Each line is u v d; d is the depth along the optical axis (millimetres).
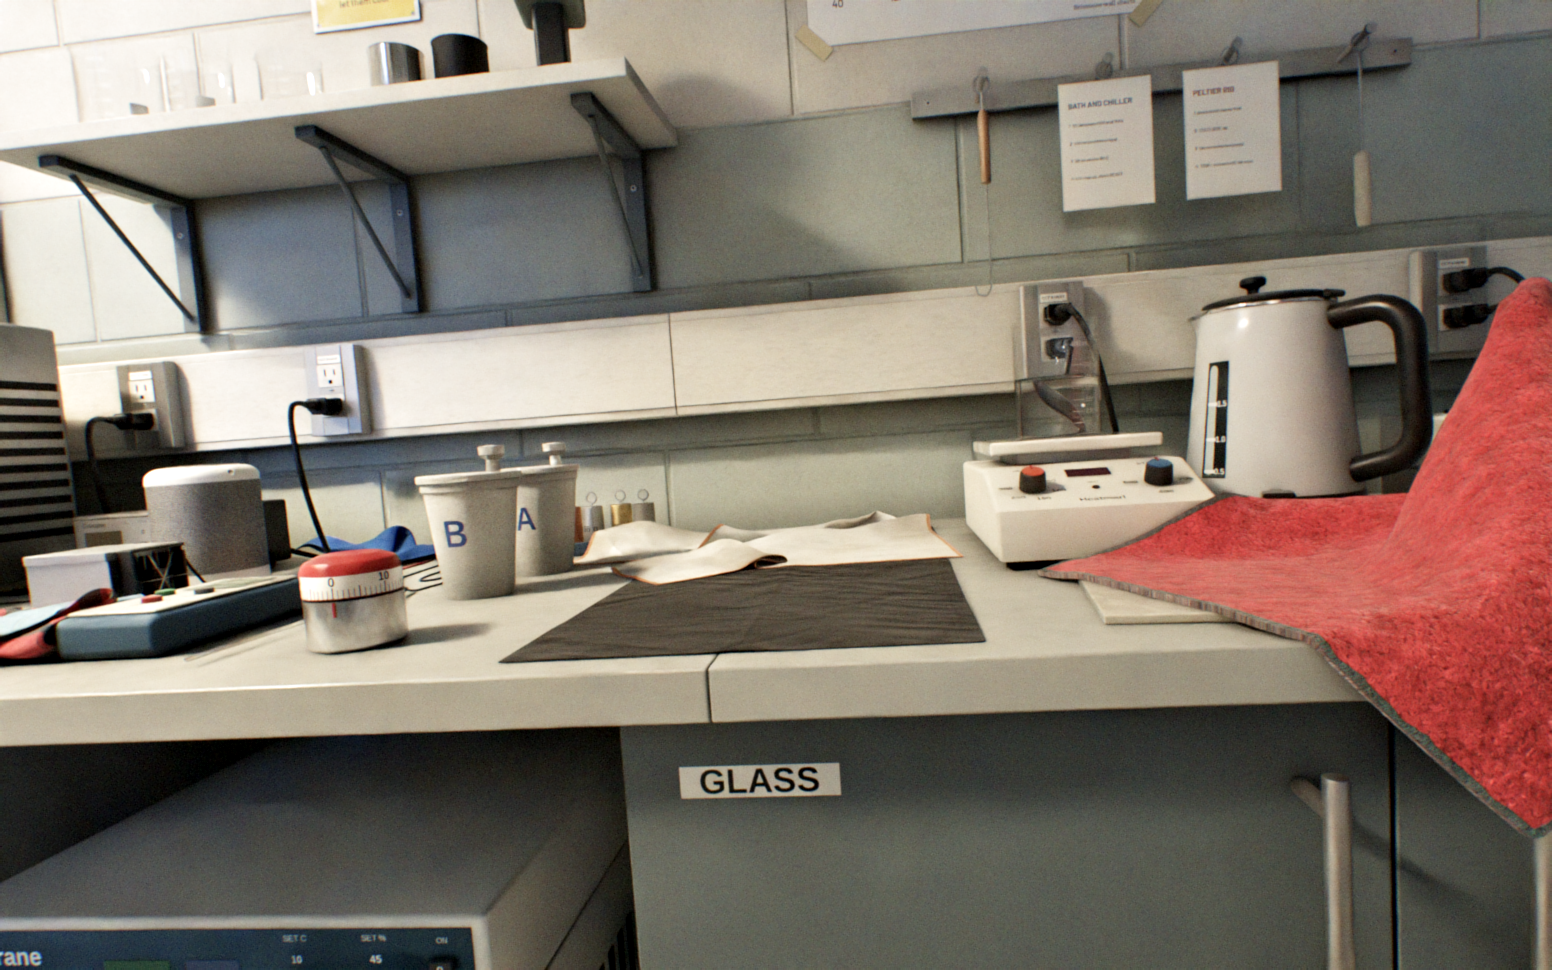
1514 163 1030
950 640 480
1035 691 443
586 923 753
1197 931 466
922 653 460
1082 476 733
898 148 1103
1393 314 752
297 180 1152
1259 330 803
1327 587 504
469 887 613
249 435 1176
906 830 478
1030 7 1071
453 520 726
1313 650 427
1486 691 405
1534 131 1025
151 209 1218
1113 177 1019
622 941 840
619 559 924
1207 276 1029
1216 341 835
